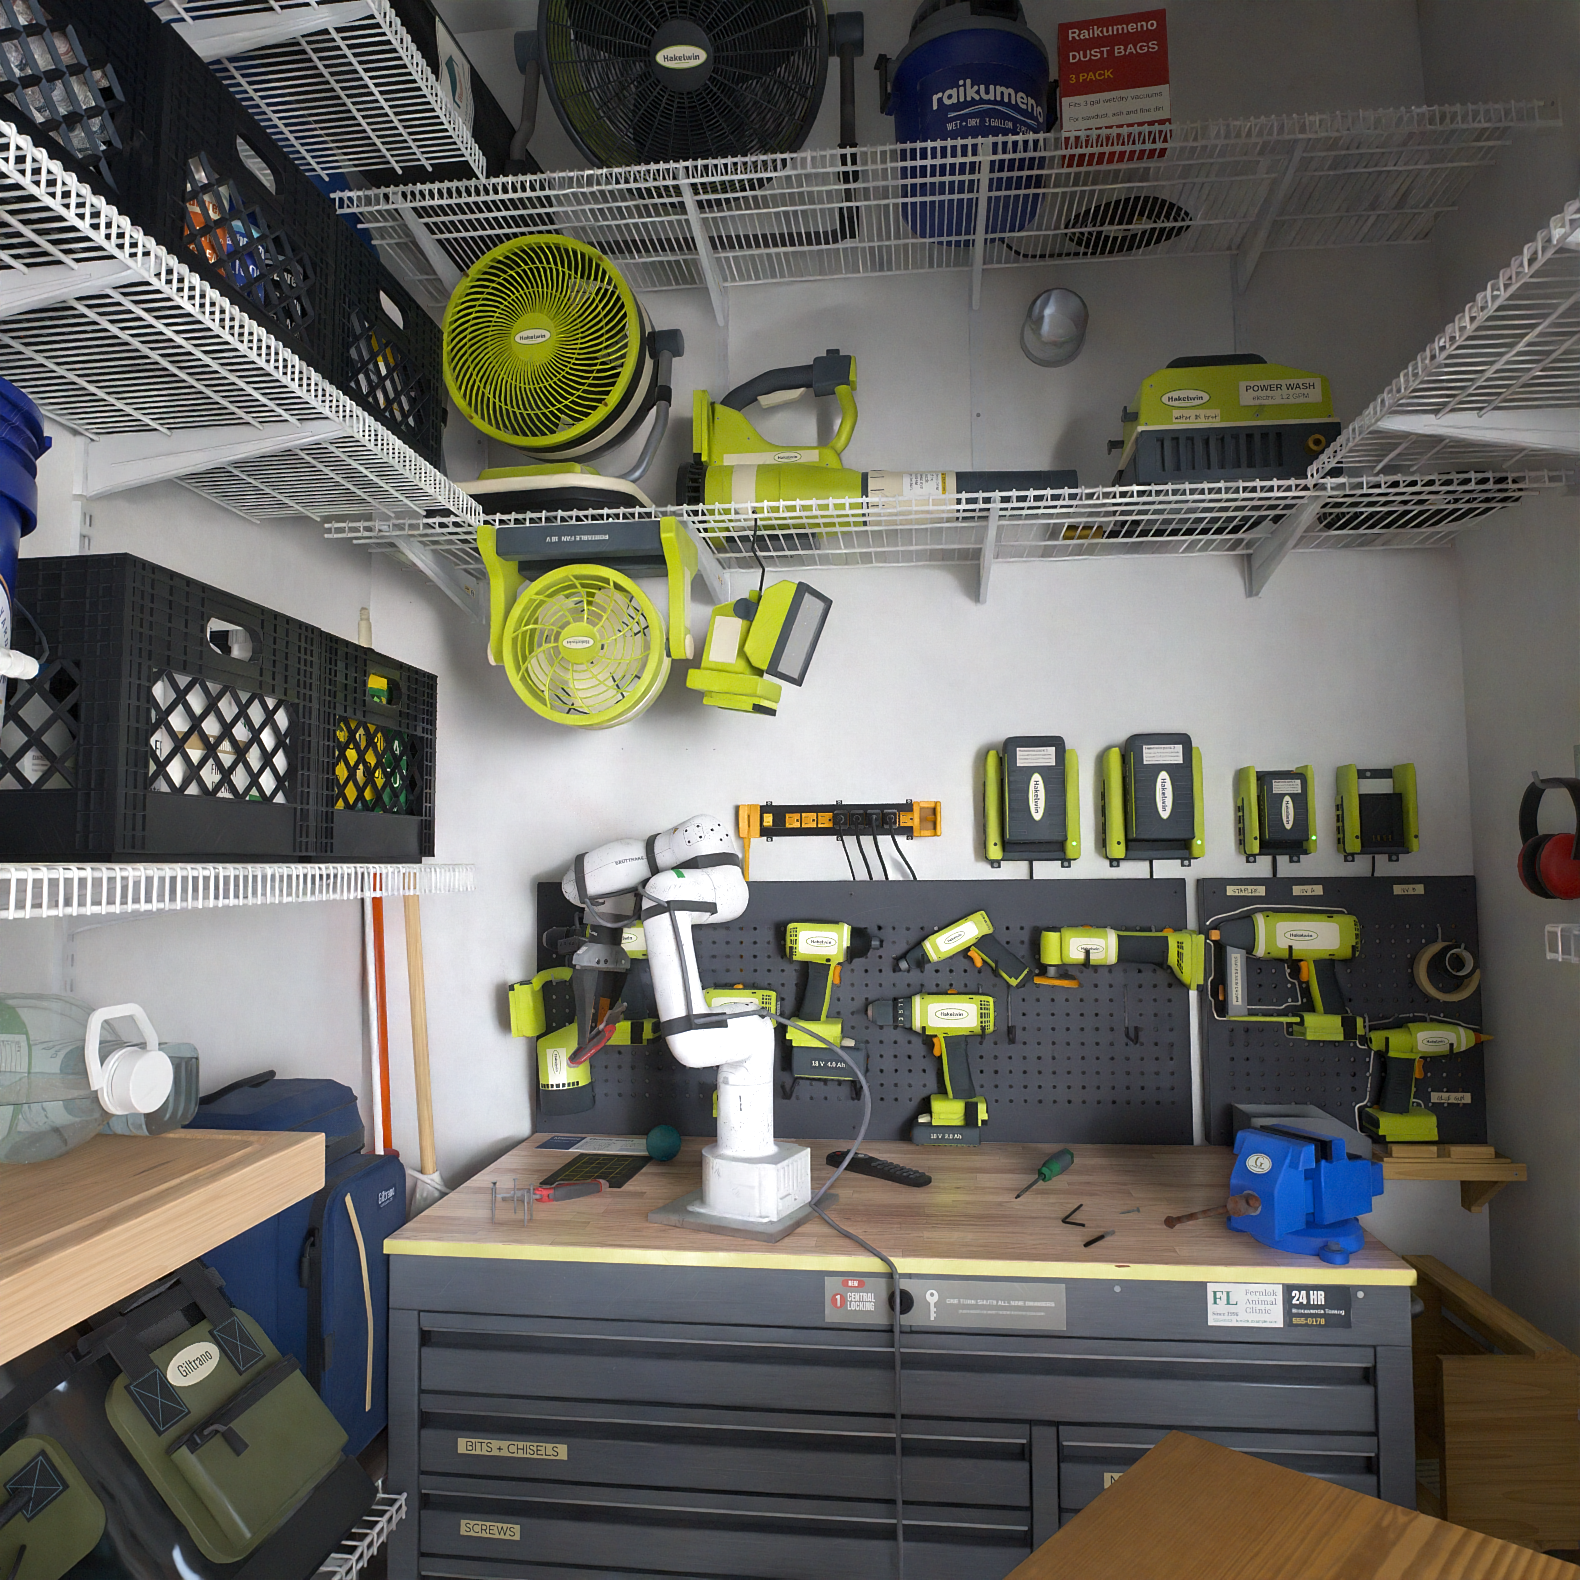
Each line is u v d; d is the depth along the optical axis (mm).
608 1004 1783
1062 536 1910
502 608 1717
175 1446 962
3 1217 819
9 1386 939
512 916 2130
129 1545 918
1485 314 1090
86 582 989
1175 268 2073
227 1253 1307
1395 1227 1906
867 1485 1378
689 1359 1419
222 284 1183
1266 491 1713
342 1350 1356
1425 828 1949
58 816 980
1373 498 1698
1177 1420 1342
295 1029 1917
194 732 1080
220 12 1450
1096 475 2062
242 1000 1767
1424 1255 1847
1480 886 1911
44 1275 729
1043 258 2104
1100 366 2076
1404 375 1274
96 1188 896
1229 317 2055
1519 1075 1789
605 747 2133
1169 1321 1349
